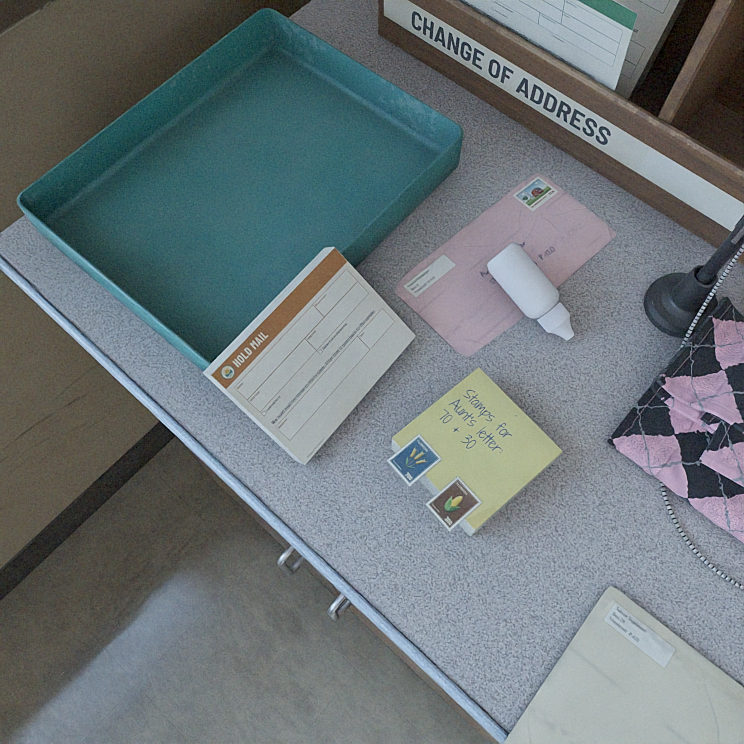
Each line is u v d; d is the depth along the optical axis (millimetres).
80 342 584
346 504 516
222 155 649
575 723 452
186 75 644
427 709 1321
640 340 572
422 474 498
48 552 1431
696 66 508
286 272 596
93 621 1388
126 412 1330
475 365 563
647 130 569
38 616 1392
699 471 509
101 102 833
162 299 586
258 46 697
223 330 573
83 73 789
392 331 553
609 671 465
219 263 600
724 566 497
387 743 1298
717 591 490
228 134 660
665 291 576
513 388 555
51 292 592
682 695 459
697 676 464
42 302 587
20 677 1346
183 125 665
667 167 581
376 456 532
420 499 518
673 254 607
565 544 504
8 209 827
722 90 630
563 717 453
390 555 501
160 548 1447
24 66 729
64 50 753
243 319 577
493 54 625
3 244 612
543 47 592
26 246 611
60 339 1048
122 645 1369
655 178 598
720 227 587
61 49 749
